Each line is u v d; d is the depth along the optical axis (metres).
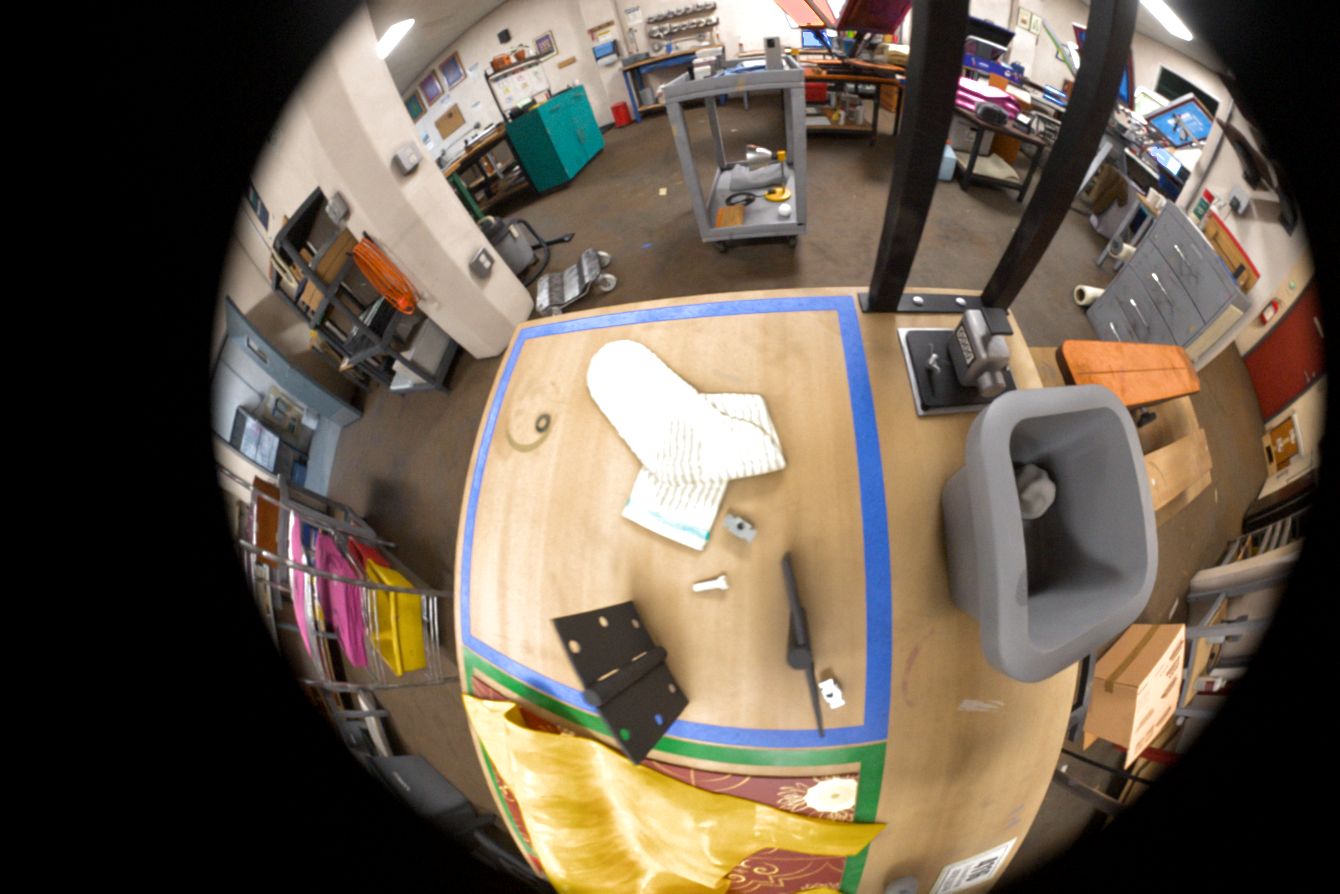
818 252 1.410
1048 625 0.090
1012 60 1.983
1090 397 0.122
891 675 0.144
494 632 0.157
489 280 1.092
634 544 0.203
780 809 0.083
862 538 0.195
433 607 0.664
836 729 0.126
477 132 2.768
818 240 1.455
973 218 1.534
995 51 1.860
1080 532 0.132
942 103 0.114
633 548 0.201
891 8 1.005
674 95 0.723
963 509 0.160
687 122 2.829
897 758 0.104
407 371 1.010
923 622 0.160
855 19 1.146
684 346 0.283
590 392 0.266
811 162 1.929
